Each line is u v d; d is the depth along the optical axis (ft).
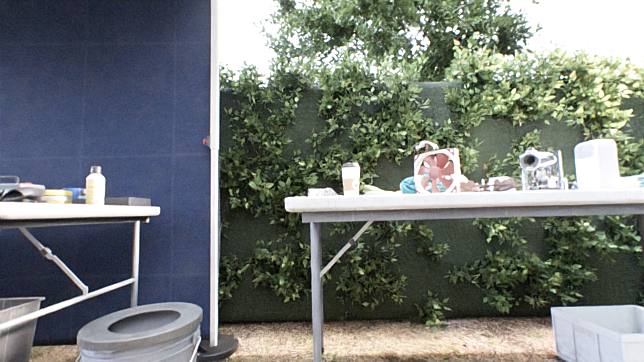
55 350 5.141
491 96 5.890
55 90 5.334
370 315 5.902
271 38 45.900
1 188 3.811
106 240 5.096
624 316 4.497
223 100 6.272
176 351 2.694
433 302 5.532
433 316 5.513
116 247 5.096
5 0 5.486
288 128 6.208
